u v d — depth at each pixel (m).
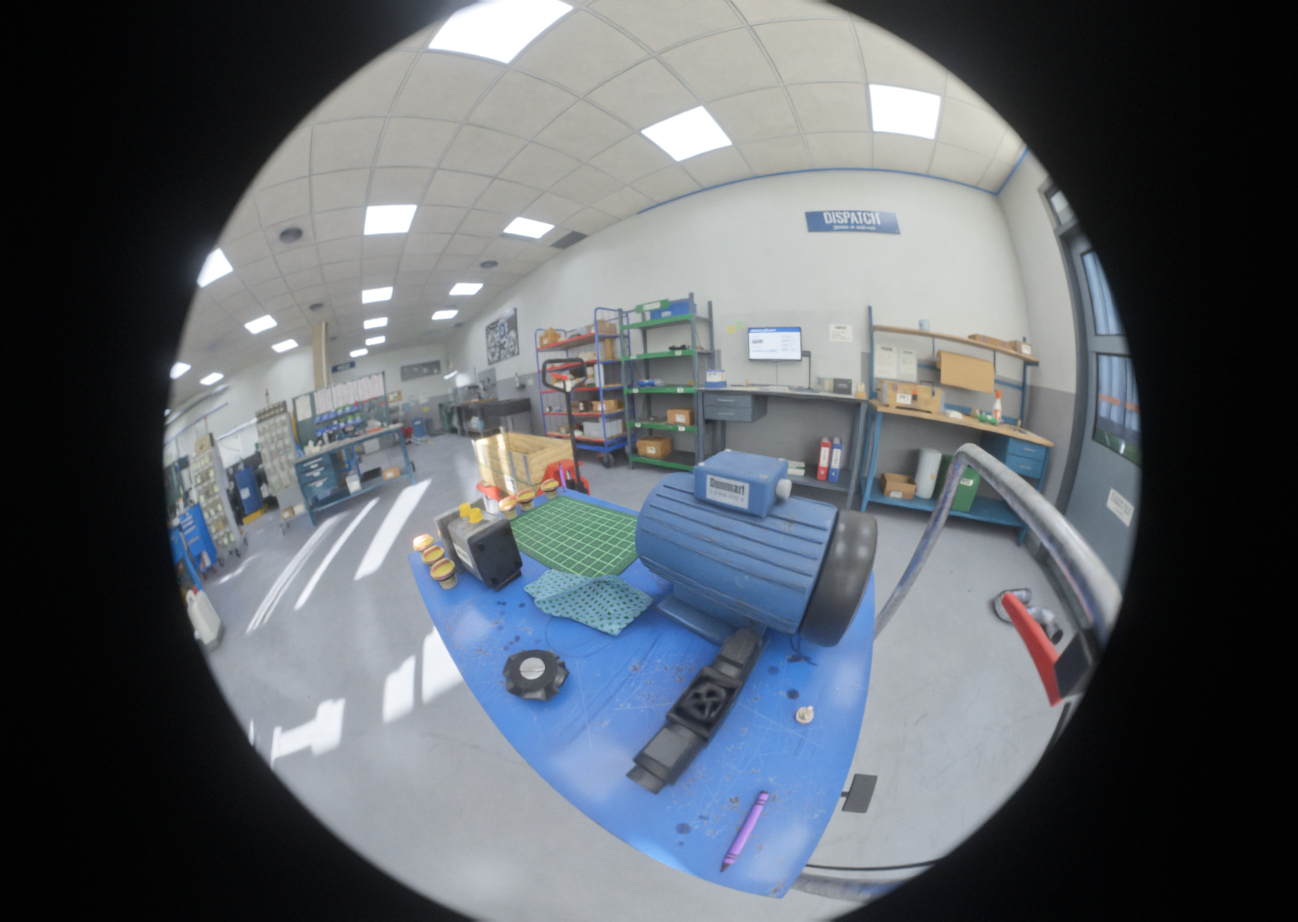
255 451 1.583
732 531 0.281
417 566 0.439
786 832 0.067
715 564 0.284
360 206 0.785
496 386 5.740
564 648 0.306
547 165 1.452
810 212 1.633
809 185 1.503
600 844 0.253
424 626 1.011
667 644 0.313
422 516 2.220
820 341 2.053
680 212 2.339
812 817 0.074
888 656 0.730
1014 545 0.856
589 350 3.726
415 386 7.358
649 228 2.613
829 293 1.873
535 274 3.980
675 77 0.575
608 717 0.215
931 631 0.730
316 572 1.085
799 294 2.037
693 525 0.313
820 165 1.285
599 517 0.646
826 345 2.032
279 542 1.208
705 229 2.280
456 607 0.353
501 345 5.143
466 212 1.786
